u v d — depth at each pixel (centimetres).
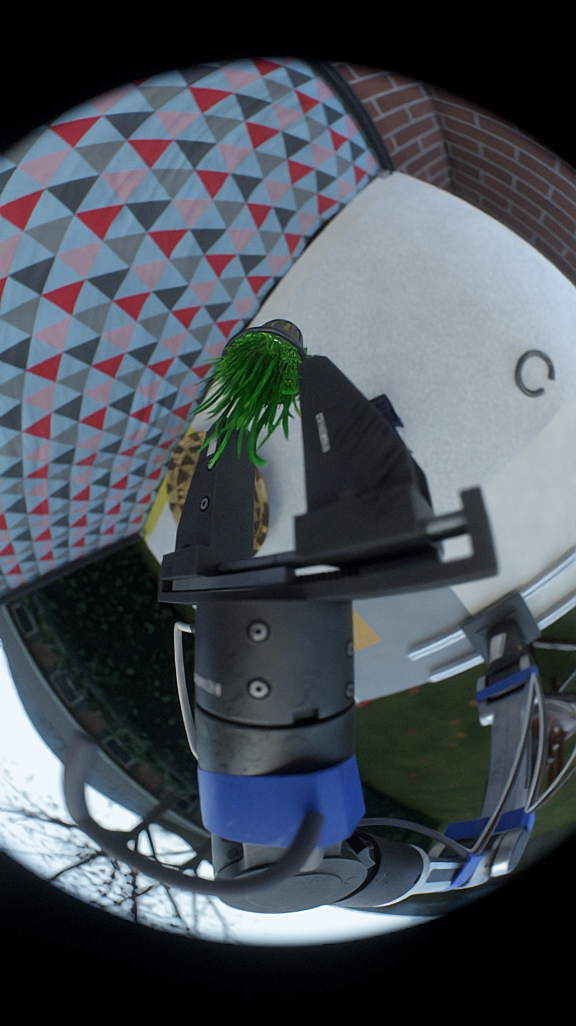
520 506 32.5
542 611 32.5
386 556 7.5
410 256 28.7
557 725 49.0
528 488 31.1
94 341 28.1
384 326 35.4
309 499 8.6
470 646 41.8
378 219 27.9
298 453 49.7
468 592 40.3
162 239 21.9
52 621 164.6
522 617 33.0
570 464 26.0
